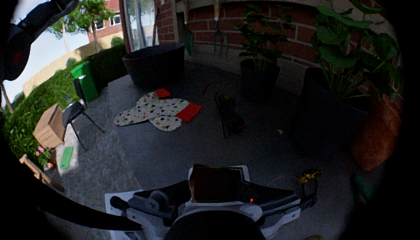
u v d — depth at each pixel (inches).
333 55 2.95
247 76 11.66
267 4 12.69
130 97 15.19
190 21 25.56
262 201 2.24
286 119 9.72
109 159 34.90
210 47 21.59
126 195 13.09
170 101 13.63
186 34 23.33
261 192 2.91
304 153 6.12
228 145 8.32
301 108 6.80
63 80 60.12
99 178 25.81
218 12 15.25
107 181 25.97
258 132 9.02
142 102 13.07
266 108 11.56
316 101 5.02
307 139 5.82
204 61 24.41
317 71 7.36
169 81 18.31
